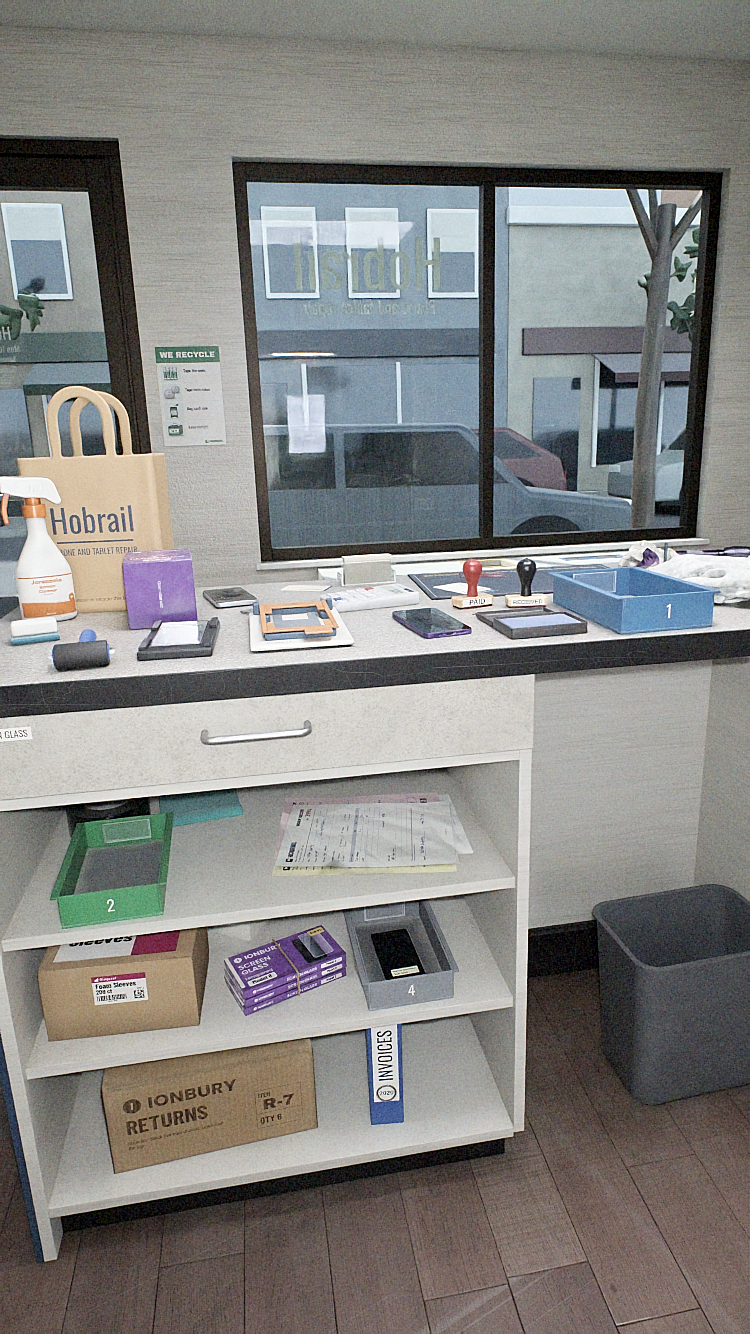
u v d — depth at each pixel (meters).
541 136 2.742
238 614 1.255
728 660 1.615
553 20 2.484
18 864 1.152
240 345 2.751
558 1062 1.536
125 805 1.333
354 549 3.055
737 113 2.833
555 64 2.692
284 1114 1.263
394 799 1.421
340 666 0.975
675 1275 1.142
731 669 1.608
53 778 0.980
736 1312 1.091
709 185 2.930
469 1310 1.105
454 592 1.360
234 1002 1.232
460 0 2.353
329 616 1.108
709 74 2.783
